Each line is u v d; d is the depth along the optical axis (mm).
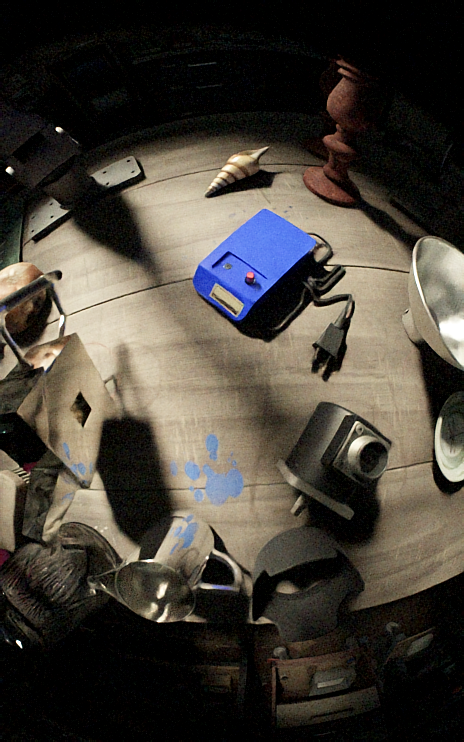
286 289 195
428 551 167
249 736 1009
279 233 163
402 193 111
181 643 1148
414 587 172
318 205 167
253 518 226
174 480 243
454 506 153
